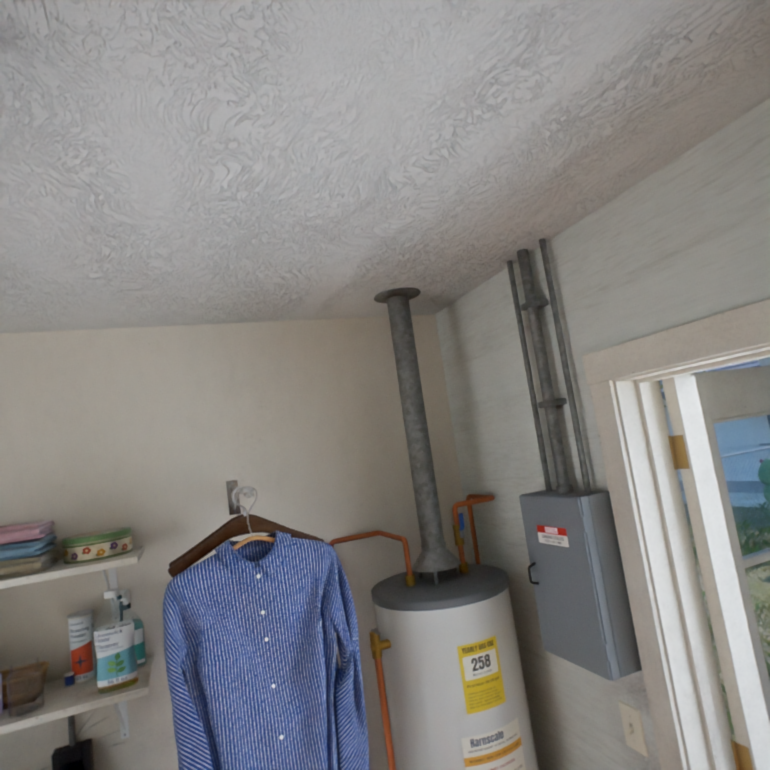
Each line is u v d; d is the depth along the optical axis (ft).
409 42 2.370
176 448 6.025
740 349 3.447
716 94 3.099
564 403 5.098
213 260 4.500
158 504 5.864
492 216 4.407
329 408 6.730
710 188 3.601
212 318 6.173
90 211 3.416
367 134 3.021
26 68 2.208
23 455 5.493
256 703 4.443
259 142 2.950
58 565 5.027
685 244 3.810
